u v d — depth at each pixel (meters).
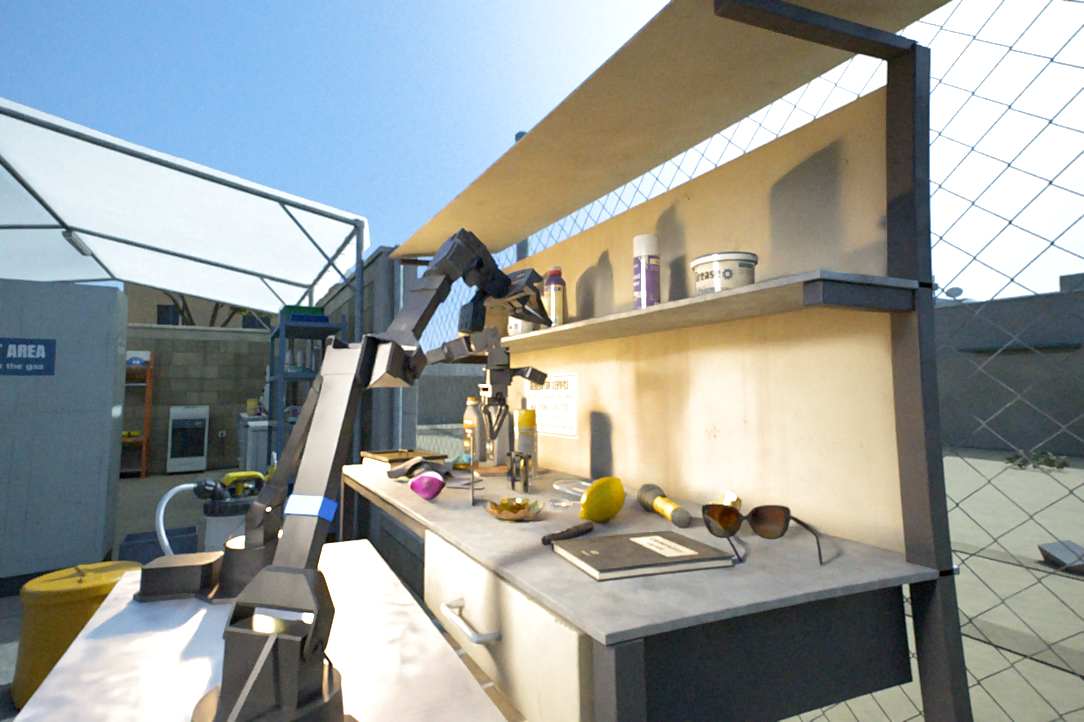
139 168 4.173
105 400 3.772
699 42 0.895
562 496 1.385
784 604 0.715
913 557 0.875
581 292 1.747
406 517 1.299
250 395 9.372
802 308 1.060
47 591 2.313
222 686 0.571
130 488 7.424
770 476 1.132
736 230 1.221
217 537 2.734
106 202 4.936
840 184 1.025
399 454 1.949
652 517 1.152
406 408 4.214
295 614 0.985
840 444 1.010
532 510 1.147
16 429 3.591
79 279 8.420
